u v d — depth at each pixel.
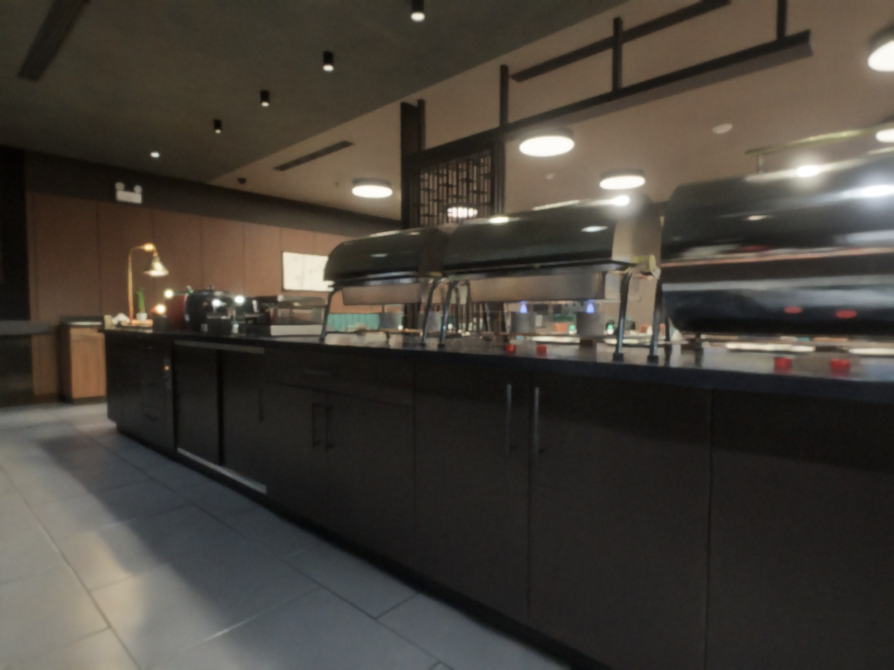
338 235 8.644
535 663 1.451
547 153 5.342
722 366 1.117
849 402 0.945
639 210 1.455
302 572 1.967
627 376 1.181
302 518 2.399
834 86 4.009
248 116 4.619
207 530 2.347
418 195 4.383
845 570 0.959
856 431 0.940
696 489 1.134
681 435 1.152
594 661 1.394
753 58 2.553
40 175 5.625
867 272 0.991
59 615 1.683
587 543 1.322
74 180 5.857
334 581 1.900
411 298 1.940
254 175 6.568
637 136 5.131
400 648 1.517
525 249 1.518
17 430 4.387
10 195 5.442
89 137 5.166
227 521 2.452
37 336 5.655
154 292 6.530
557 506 1.379
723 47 3.427
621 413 1.246
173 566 2.012
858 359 1.296
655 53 3.505
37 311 5.648
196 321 3.307
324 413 2.047
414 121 4.390
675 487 1.165
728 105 4.373
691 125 4.834
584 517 1.325
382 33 3.258
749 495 1.063
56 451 3.708
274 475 2.431
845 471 0.953
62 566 2.014
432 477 1.702
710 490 1.125
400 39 3.329
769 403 1.033
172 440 3.338
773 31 3.233
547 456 1.394
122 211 6.230
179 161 5.972
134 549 2.157
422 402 1.721
